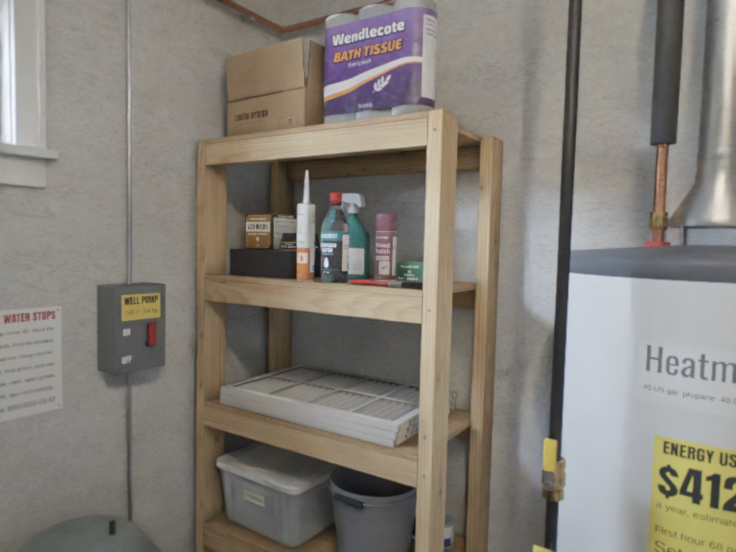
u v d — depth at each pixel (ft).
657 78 3.473
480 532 5.211
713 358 2.679
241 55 5.357
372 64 4.513
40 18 4.265
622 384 2.995
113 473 5.073
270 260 5.307
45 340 4.483
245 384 5.620
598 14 4.696
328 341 6.445
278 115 5.160
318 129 4.666
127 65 4.864
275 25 6.284
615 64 4.637
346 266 4.818
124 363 4.801
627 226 4.634
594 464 3.167
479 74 5.301
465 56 5.373
